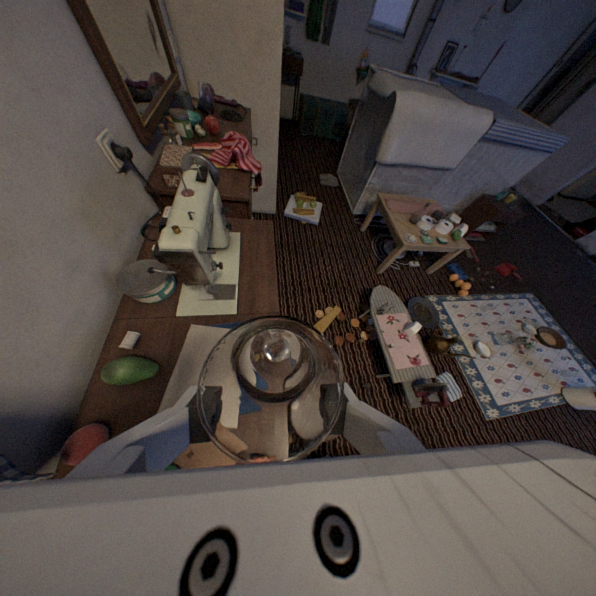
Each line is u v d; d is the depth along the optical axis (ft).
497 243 8.049
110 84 1.699
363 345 4.575
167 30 2.859
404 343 3.984
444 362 4.746
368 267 5.929
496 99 6.707
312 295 5.027
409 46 8.743
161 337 1.582
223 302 1.834
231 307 1.823
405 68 9.362
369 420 0.227
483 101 6.073
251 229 2.394
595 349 5.948
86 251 1.431
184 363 1.512
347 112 9.230
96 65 1.576
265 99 3.840
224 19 2.968
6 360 0.972
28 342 1.064
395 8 7.876
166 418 0.205
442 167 5.735
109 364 1.214
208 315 1.760
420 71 9.517
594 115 8.762
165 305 1.721
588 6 8.309
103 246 1.585
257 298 1.925
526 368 5.104
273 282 2.057
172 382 1.435
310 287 5.144
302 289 5.064
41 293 1.134
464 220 7.330
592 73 9.949
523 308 6.287
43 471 1.114
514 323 5.865
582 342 5.998
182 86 3.355
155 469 0.197
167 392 1.400
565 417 4.598
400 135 4.744
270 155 4.771
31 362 1.075
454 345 5.052
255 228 2.416
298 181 7.641
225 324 1.729
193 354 1.552
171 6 2.820
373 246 6.477
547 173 10.259
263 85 3.661
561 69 12.359
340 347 4.443
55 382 1.193
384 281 5.755
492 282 6.678
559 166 9.839
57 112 1.258
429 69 9.490
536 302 6.564
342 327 4.715
